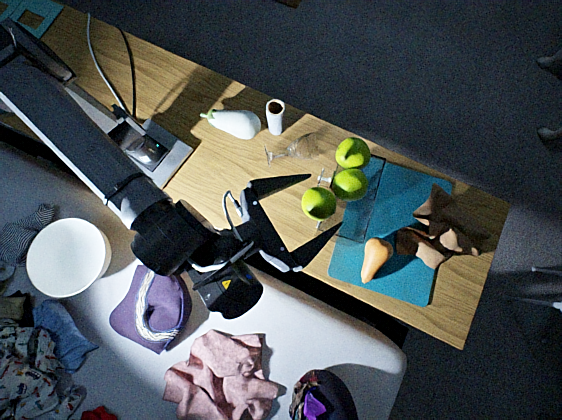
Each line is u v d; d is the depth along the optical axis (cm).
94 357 74.7
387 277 63.5
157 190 26.2
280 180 41.6
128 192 25.3
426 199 67.1
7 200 82.8
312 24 163.5
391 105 153.7
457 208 66.7
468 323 62.0
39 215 78.9
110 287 78.2
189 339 75.7
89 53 74.6
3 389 64.2
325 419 59.2
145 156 61.9
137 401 72.7
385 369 74.6
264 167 68.8
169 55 74.7
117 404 72.6
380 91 155.3
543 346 130.1
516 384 126.9
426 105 153.9
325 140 70.3
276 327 76.5
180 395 72.7
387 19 164.6
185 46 160.1
